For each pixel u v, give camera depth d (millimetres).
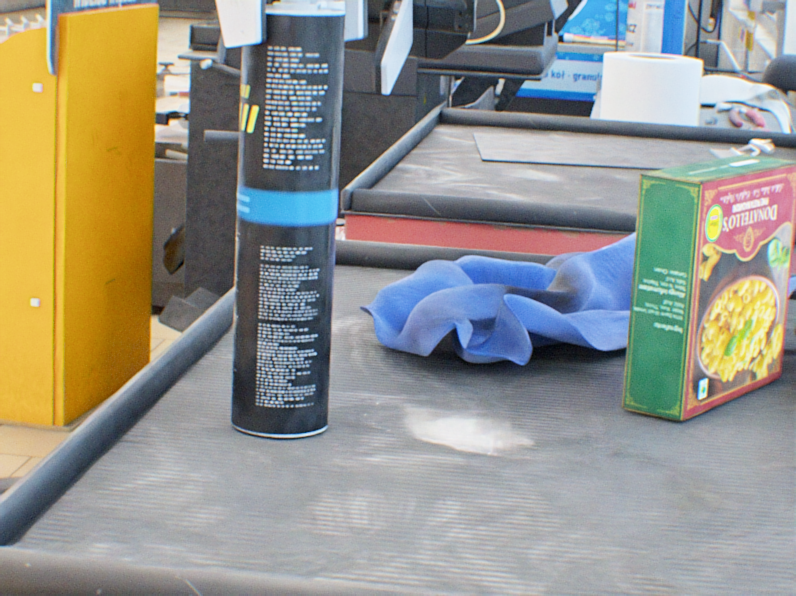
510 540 770
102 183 4182
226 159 3985
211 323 1072
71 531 752
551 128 2211
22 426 4123
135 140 4351
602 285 1158
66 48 3911
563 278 1111
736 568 748
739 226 975
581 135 2180
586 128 2205
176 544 744
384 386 1005
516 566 740
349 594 659
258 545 749
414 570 730
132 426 906
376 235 1576
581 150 2019
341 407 960
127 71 4255
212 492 812
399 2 960
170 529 762
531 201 1553
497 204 1552
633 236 1168
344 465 861
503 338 1069
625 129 2199
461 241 1567
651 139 2180
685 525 799
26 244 4025
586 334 1101
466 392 1002
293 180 867
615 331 1114
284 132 861
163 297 5240
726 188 953
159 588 668
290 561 732
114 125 4214
